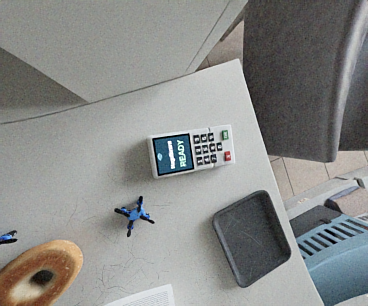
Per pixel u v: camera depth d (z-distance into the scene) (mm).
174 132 350
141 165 359
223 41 1181
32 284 316
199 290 400
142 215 343
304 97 563
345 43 495
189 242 390
